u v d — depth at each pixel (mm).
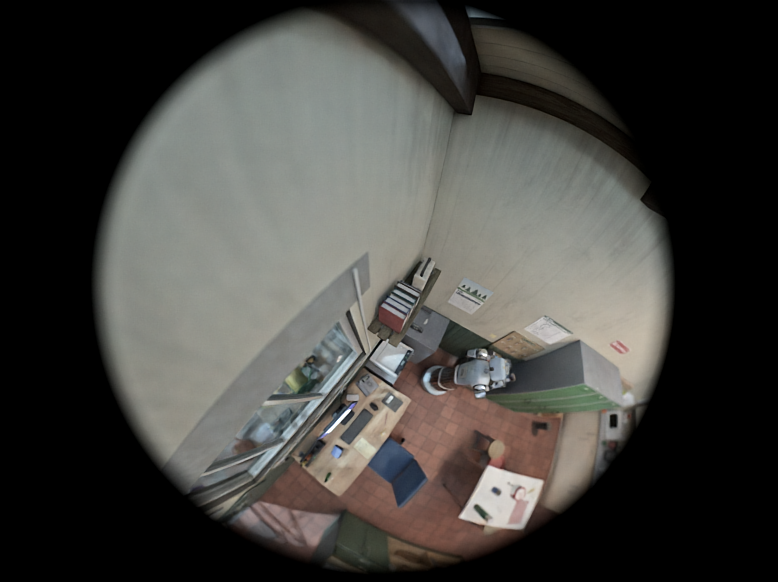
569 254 566
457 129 559
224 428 211
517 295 1006
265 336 293
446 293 1533
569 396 653
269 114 105
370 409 1325
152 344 75
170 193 64
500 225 796
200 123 51
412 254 1095
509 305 1114
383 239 595
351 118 202
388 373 1557
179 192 73
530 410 1241
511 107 326
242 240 176
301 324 395
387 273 826
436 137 507
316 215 282
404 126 323
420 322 1645
